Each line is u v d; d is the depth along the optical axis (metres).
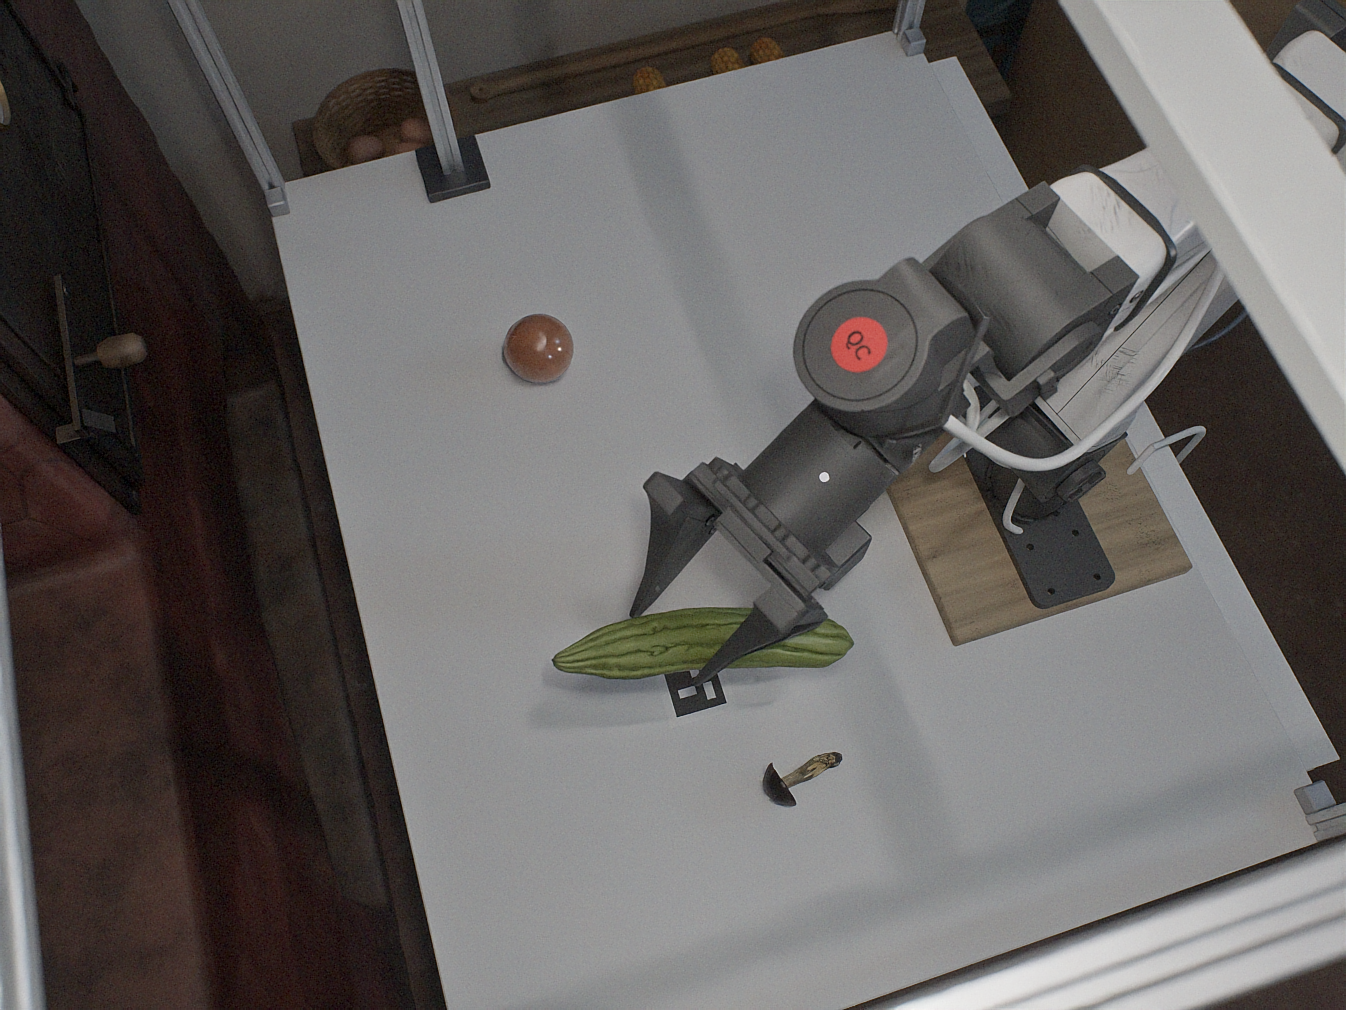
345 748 1.760
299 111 1.742
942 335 0.484
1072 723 0.910
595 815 0.884
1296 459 1.999
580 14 1.745
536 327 0.987
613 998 0.833
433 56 0.982
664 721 0.913
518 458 1.005
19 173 0.981
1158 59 0.326
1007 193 1.118
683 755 0.902
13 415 0.884
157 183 1.558
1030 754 0.901
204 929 0.960
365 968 1.445
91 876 0.967
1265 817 0.881
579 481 0.996
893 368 0.480
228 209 1.874
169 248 1.517
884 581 0.958
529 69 1.769
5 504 0.956
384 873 1.707
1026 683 0.923
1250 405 2.041
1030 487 0.854
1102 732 0.907
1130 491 0.971
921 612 0.947
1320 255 0.299
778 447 0.566
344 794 1.733
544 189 1.119
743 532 0.538
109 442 1.006
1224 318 2.024
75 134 1.176
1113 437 0.823
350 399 1.029
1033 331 0.528
